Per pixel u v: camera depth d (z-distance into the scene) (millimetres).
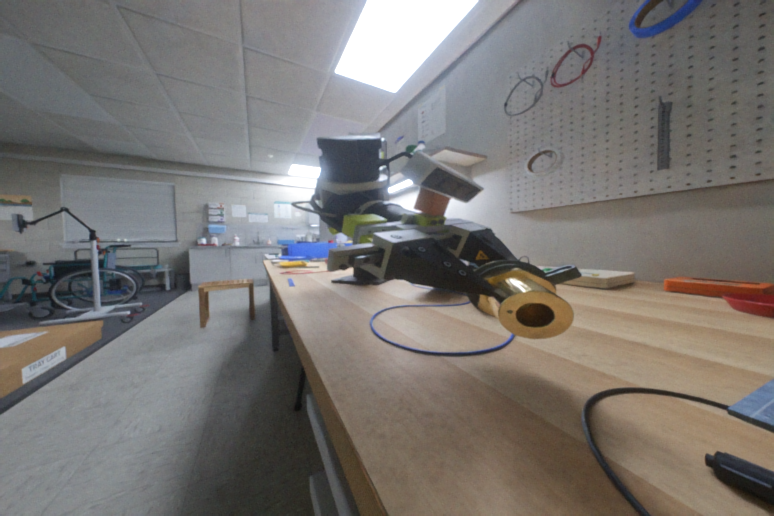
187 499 632
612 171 582
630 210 574
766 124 406
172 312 2437
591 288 476
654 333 241
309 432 852
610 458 103
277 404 1005
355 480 107
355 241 182
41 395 1088
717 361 184
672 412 130
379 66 1850
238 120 2604
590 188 621
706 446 109
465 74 997
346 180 234
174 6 1360
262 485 666
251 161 3873
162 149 3350
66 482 682
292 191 4724
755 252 433
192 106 2333
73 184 3380
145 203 3733
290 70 1870
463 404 139
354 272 632
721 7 440
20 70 1843
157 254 3517
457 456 105
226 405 1003
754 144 416
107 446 804
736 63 429
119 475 701
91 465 734
